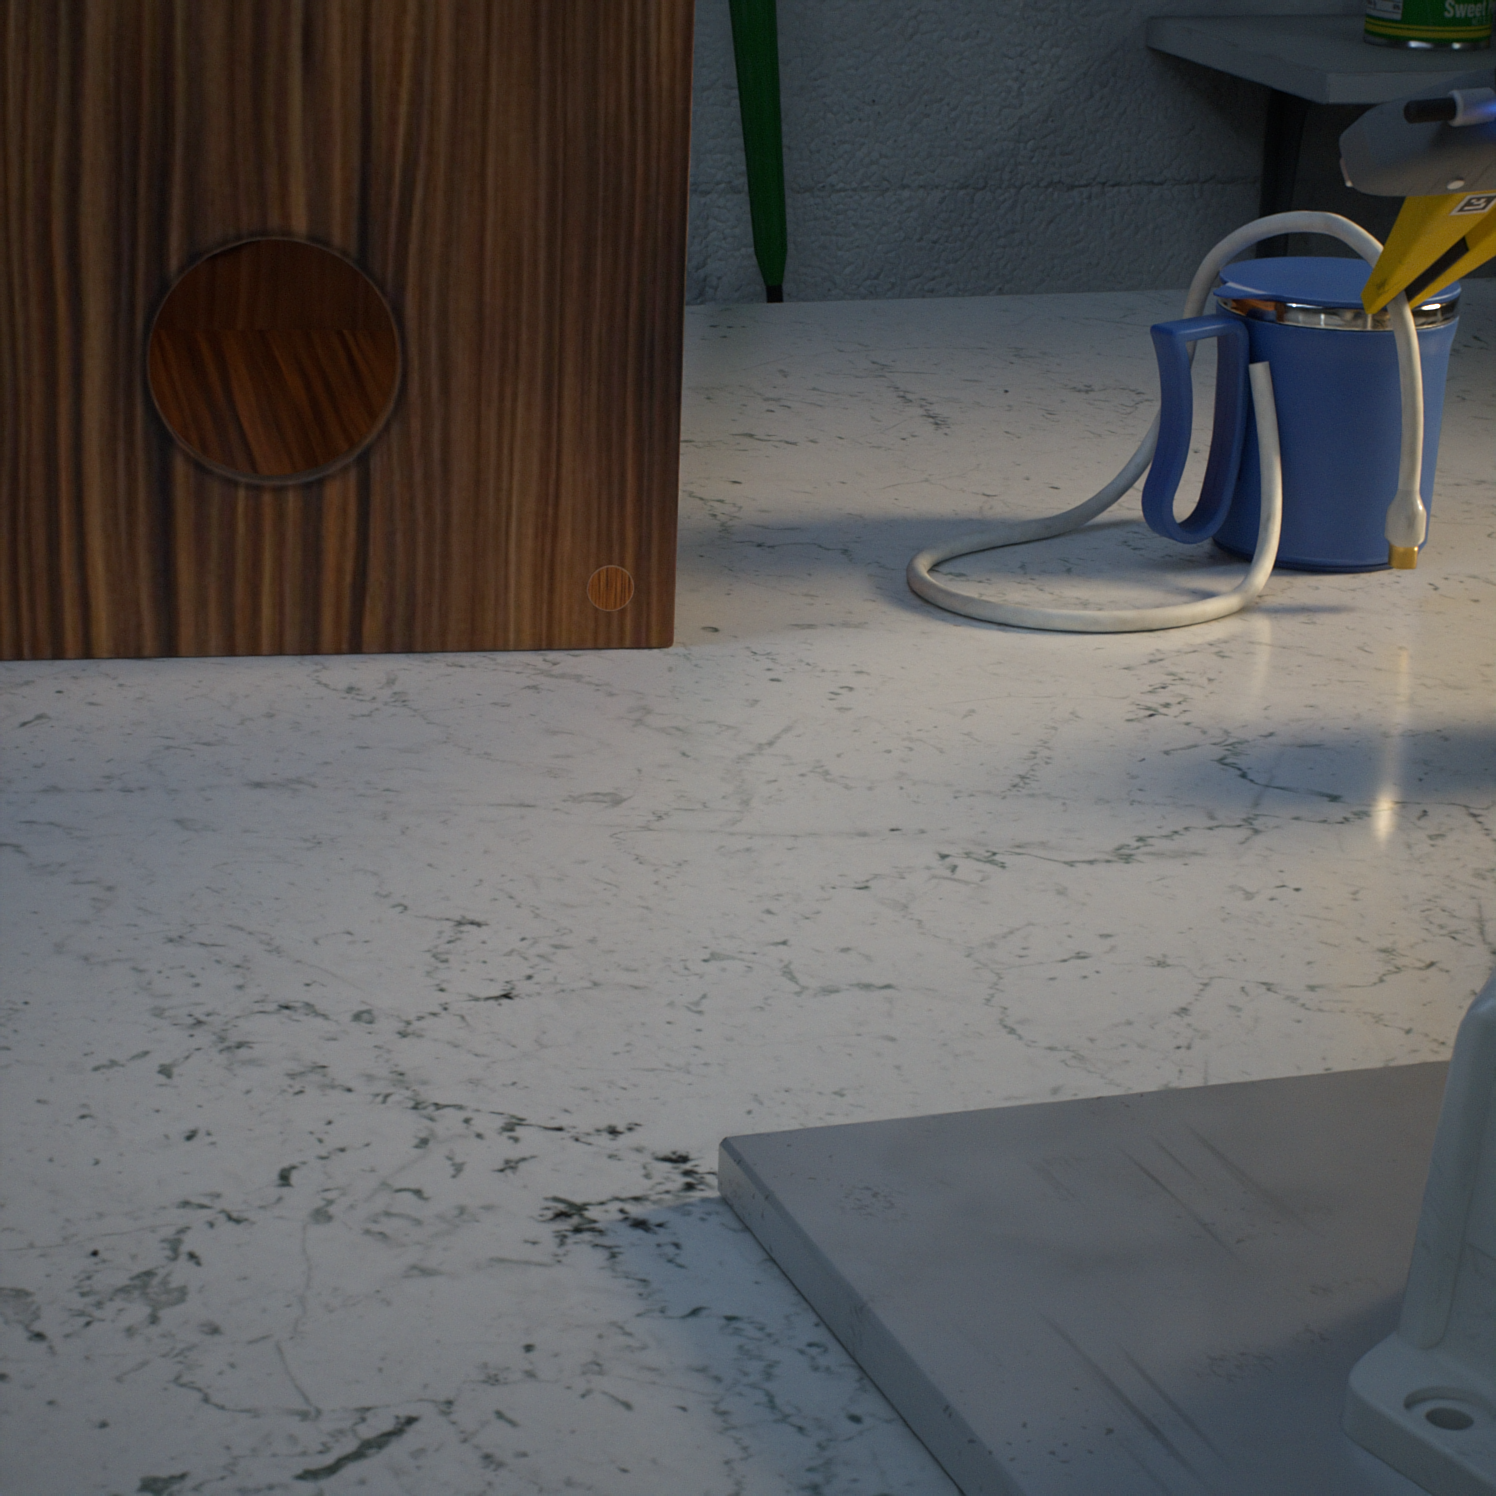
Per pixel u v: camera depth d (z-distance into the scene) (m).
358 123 1.192
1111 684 1.248
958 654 1.274
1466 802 1.145
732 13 2.270
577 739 1.169
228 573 1.228
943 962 1.000
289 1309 0.794
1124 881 1.066
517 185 1.208
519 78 1.198
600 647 1.262
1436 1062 0.909
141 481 1.213
